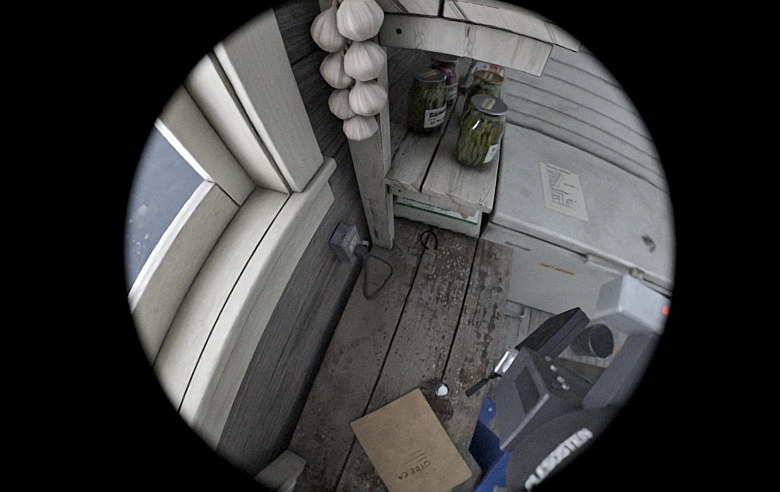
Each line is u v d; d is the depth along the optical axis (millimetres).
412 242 707
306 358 514
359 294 633
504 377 193
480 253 690
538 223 673
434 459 434
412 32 174
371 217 547
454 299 626
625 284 93
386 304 621
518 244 796
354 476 415
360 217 605
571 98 751
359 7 129
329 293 553
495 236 807
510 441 118
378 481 410
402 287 643
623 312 88
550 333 243
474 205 378
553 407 111
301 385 521
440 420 483
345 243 455
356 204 548
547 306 1237
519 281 1070
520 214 687
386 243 659
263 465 381
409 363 550
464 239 712
